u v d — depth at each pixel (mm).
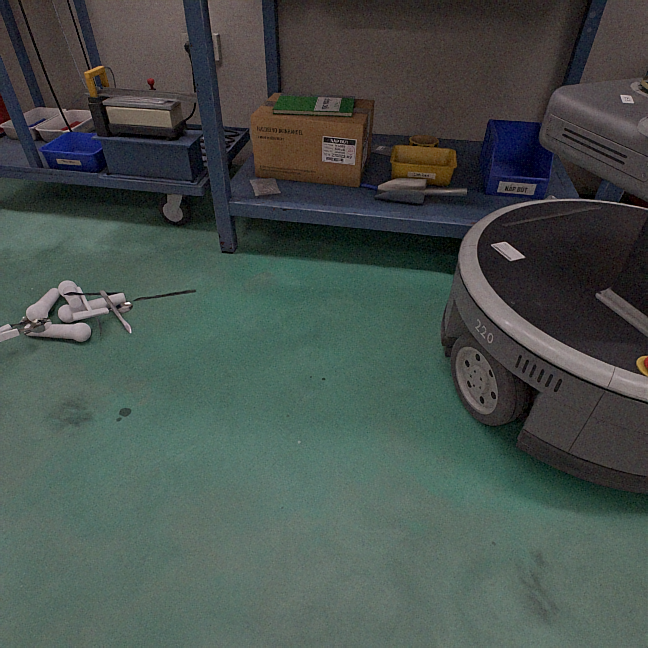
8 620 638
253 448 848
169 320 1112
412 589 672
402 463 827
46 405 917
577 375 653
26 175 1394
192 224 1458
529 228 929
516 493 786
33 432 869
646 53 1360
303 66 1546
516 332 708
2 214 1495
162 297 1179
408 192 1197
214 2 1474
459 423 894
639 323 702
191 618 642
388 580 681
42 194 1603
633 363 649
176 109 1256
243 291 1201
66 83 1727
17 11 1597
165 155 1293
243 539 724
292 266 1288
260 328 1094
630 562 703
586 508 767
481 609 654
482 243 884
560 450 742
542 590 673
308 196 1257
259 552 709
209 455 836
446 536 730
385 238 1405
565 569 695
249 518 749
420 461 831
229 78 1612
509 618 646
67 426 880
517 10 1350
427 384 968
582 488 794
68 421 889
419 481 801
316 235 1415
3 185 1653
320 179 1306
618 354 662
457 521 749
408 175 1302
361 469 817
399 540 725
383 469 818
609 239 900
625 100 652
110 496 775
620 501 777
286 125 1231
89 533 729
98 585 672
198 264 1291
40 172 1380
